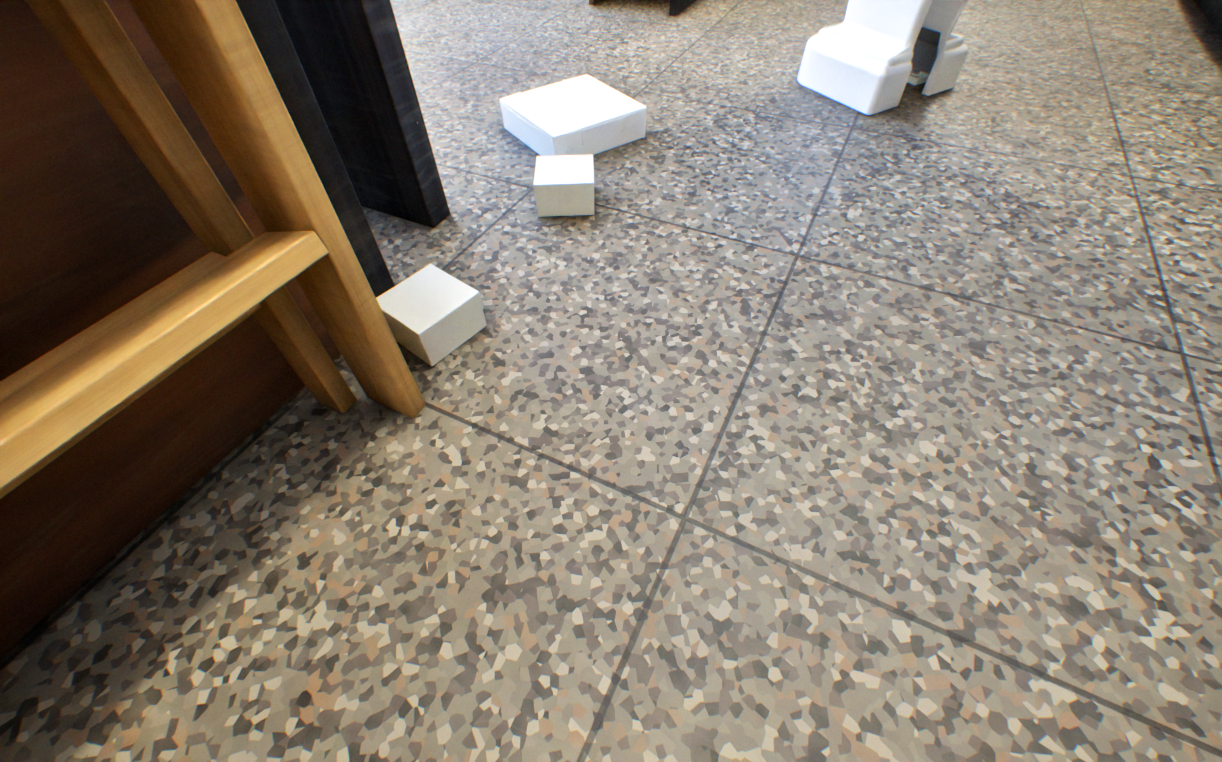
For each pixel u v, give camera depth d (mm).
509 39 1246
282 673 368
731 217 730
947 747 332
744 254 673
